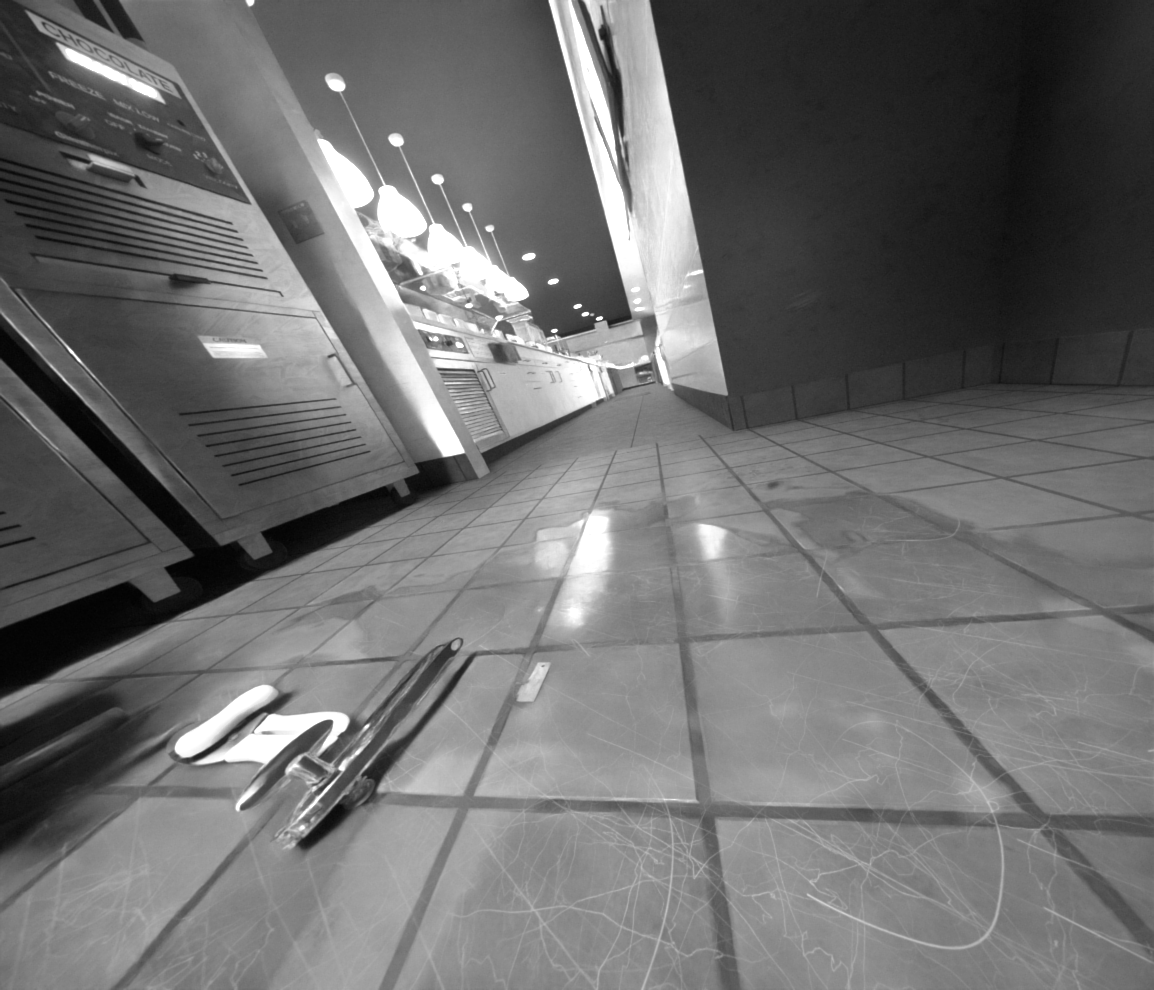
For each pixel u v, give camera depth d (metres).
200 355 0.837
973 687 0.259
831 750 0.240
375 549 0.907
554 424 3.453
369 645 0.487
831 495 0.622
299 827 0.248
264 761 0.322
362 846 0.246
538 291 7.524
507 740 0.301
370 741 0.295
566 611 0.462
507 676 0.373
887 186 0.995
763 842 0.202
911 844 0.189
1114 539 0.370
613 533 0.672
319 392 1.064
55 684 0.580
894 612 0.341
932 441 0.771
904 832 0.194
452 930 0.196
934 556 0.407
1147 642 0.262
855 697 0.271
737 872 0.193
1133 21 0.685
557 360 3.969
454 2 1.992
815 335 1.180
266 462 0.916
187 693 0.472
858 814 0.205
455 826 0.246
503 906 0.201
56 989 0.209
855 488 0.628
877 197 1.008
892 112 0.930
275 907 0.224
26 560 0.594
